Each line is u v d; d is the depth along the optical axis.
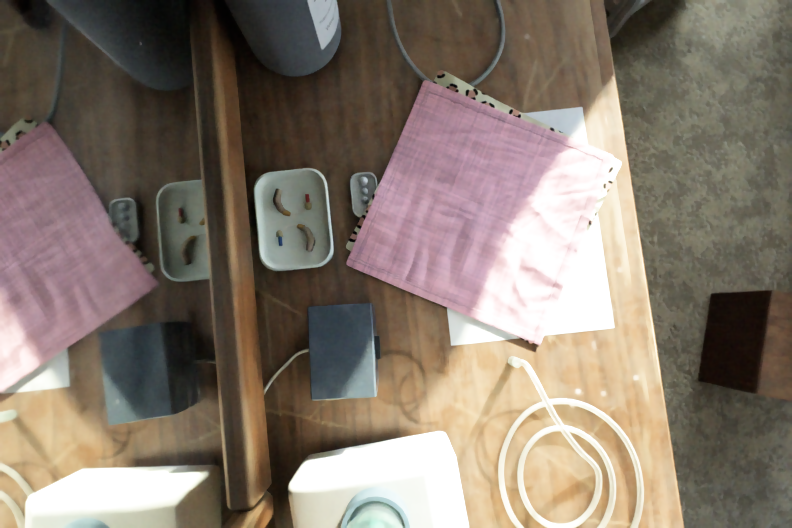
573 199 0.468
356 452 0.414
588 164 0.470
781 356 1.040
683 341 1.247
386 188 0.466
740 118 1.292
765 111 1.293
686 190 1.278
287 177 0.470
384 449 0.408
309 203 0.462
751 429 1.228
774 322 1.046
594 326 0.460
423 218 0.468
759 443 1.225
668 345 1.247
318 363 0.399
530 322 0.459
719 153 1.285
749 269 1.260
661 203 1.276
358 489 0.348
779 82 1.299
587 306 0.462
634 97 1.300
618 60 1.309
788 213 1.270
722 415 1.231
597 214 0.469
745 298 1.128
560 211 0.467
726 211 1.273
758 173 1.280
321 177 0.461
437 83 0.474
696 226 1.271
